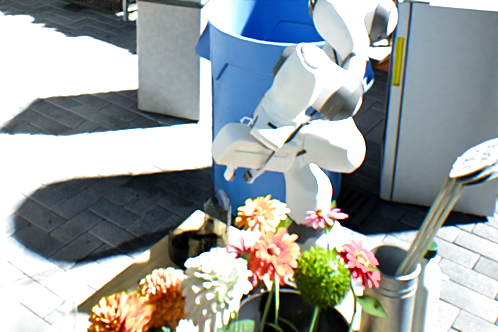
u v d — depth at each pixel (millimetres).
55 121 3839
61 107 3995
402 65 2929
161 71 3797
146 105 3892
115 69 4453
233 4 3191
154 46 3772
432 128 2962
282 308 1200
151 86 3846
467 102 2887
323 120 1761
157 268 1592
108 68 4474
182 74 3753
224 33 2790
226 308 861
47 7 5536
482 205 2986
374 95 4077
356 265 1019
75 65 4524
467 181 1109
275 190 2889
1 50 4758
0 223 3020
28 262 2786
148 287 915
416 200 3072
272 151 1492
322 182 1810
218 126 3017
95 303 1494
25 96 4122
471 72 2849
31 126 3792
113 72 4411
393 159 3053
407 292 1264
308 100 1424
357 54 1574
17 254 2831
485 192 2966
